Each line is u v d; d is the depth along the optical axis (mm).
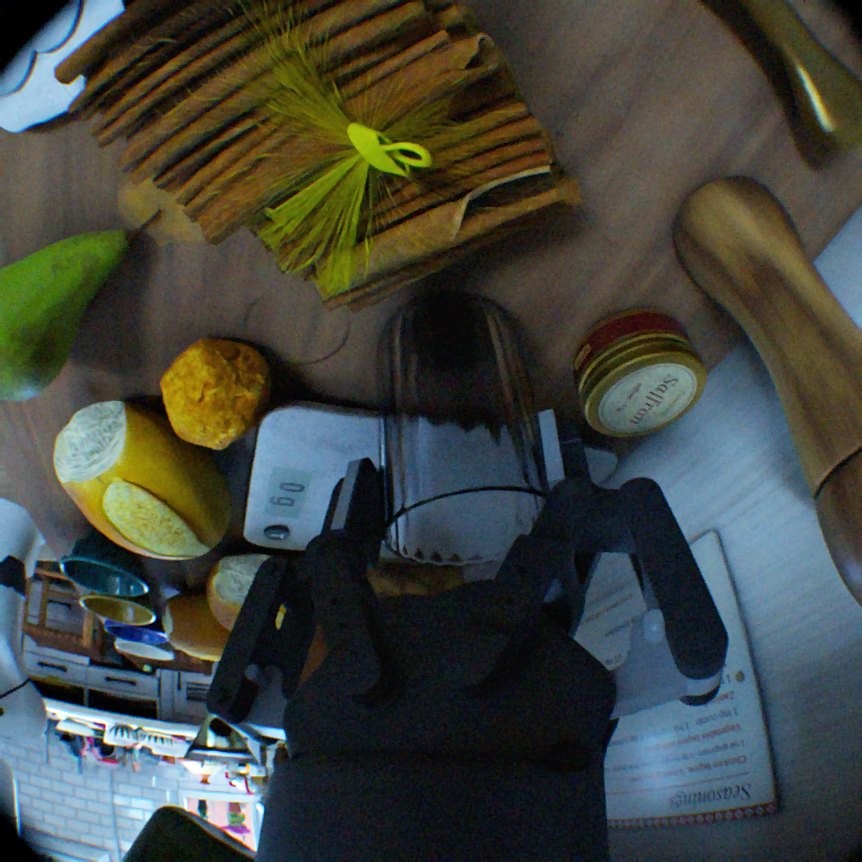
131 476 220
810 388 139
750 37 125
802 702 198
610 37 132
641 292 236
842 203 188
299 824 70
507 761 80
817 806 164
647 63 140
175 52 79
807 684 199
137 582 395
